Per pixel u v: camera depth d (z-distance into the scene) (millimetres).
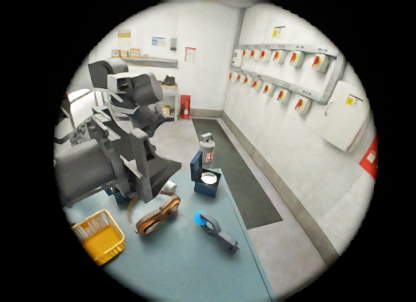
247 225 1589
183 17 2611
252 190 2057
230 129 3699
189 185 672
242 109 3067
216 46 3141
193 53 3114
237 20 2879
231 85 3563
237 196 1922
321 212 1414
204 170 693
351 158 1130
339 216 1216
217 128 3637
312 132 1526
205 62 3304
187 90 3600
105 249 381
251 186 2118
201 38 2963
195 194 634
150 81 292
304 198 1640
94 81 270
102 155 143
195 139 3005
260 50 2309
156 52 2905
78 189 125
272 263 1274
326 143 1370
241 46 2813
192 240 470
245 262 434
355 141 1032
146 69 3057
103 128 132
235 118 3408
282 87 1926
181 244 453
